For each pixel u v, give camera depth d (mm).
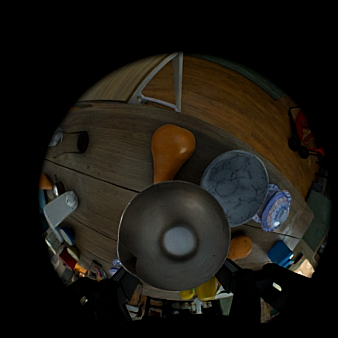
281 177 214
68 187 191
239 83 569
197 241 185
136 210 97
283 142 844
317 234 718
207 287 287
